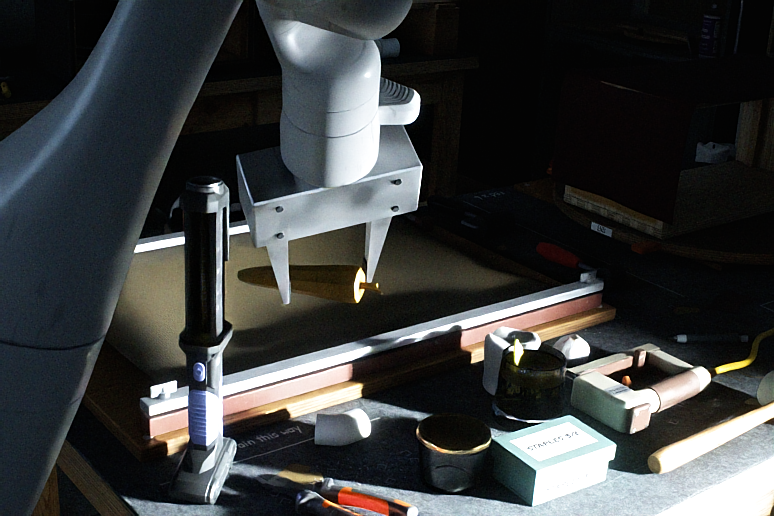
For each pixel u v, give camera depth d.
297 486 1.220
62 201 0.413
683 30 4.580
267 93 3.130
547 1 4.900
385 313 1.593
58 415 0.464
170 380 1.369
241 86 3.052
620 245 2.052
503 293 1.681
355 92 0.769
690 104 1.846
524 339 1.476
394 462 1.304
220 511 1.189
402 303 1.652
